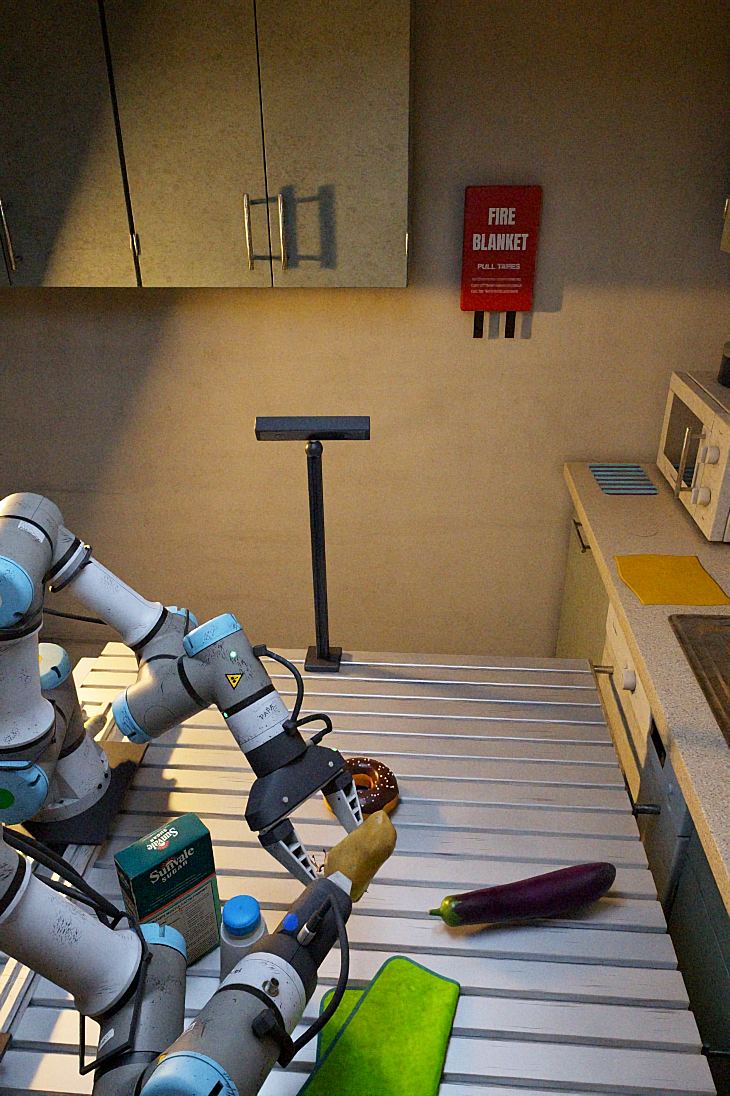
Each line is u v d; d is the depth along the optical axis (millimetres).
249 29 1502
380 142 1574
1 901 523
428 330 2046
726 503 1652
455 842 1001
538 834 1020
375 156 1586
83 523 2403
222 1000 543
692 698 1245
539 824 1026
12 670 784
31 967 555
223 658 804
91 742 1028
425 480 2243
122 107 1583
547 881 897
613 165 1833
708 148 1801
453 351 2066
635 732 1473
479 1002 815
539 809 1059
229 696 802
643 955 860
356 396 2144
